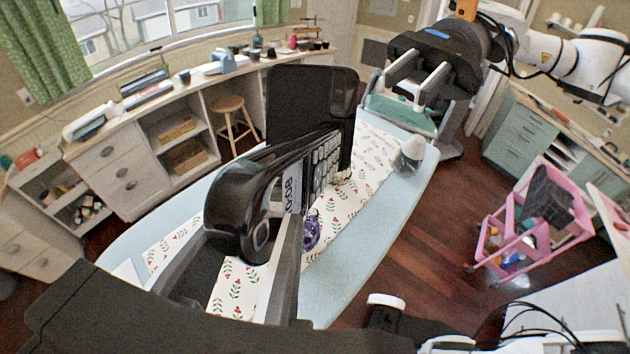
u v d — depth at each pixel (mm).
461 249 1171
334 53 1890
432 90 165
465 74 159
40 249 478
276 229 85
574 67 153
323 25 2217
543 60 182
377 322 716
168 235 287
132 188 968
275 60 1404
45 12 313
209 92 1646
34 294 465
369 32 2660
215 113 1518
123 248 251
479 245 1020
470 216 1378
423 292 975
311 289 261
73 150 579
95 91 814
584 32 118
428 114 555
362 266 290
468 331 757
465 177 1711
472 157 1962
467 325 785
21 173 392
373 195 393
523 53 196
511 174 1723
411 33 189
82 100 759
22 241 382
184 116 1397
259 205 68
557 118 1193
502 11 167
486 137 2021
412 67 197
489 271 1024
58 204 618
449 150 1796
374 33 2618
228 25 1454
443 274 1049
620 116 717
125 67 924
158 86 952
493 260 923
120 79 935
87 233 938
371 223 347
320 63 1837
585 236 394
